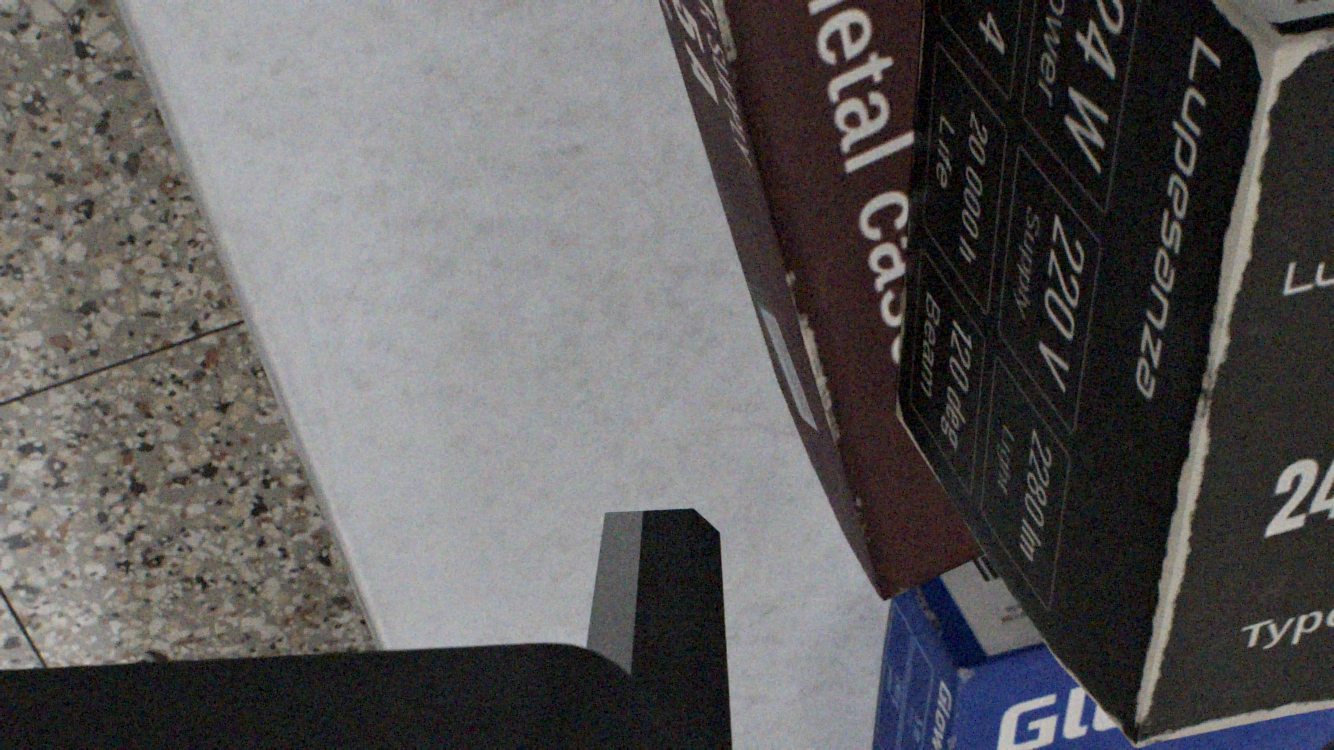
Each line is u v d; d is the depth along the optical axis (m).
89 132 1.139
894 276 0.361
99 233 1.181
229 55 0.333
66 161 1.145
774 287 0.369
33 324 1.203
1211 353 0.264
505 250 0.377
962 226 0.330
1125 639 0.310
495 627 0.439
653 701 0.103
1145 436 0.287
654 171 0.378
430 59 0.347
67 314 1.207
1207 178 0.255
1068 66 0.282
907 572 0.413
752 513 0.445
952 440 0.356
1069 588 0.324
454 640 0.437
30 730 0.096
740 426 0.427
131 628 1.377
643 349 0.404
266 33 0.333
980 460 0.346
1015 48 0.296
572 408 0.407
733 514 0.443
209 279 1.227
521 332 0.391
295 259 0.362
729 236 0.394
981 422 0.342
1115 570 0.306
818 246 0.350
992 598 0.462
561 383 0.402
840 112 0.334
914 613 0.467
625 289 0.393
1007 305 0.320
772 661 0.479
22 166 1.137
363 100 0.347
